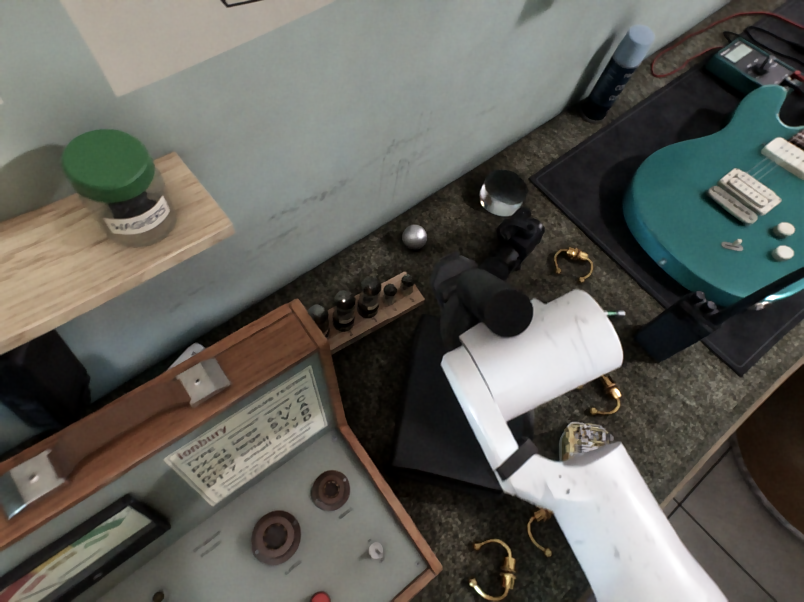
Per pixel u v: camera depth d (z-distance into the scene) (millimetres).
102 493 444
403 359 808
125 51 392
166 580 574
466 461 676
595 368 374
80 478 427
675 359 868
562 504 349
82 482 426
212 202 467
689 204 943
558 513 363
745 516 1591
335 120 608
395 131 712
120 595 565
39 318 404
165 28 398
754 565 1538
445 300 524
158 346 730
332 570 595
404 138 742
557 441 783
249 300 801
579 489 345
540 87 924
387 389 784
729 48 1163
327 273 856
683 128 1099
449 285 534
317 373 539
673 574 330
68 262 426
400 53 597
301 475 634
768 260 904
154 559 581
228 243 651
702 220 930
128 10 374
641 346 871
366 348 808
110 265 429
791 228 915
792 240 921
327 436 657
